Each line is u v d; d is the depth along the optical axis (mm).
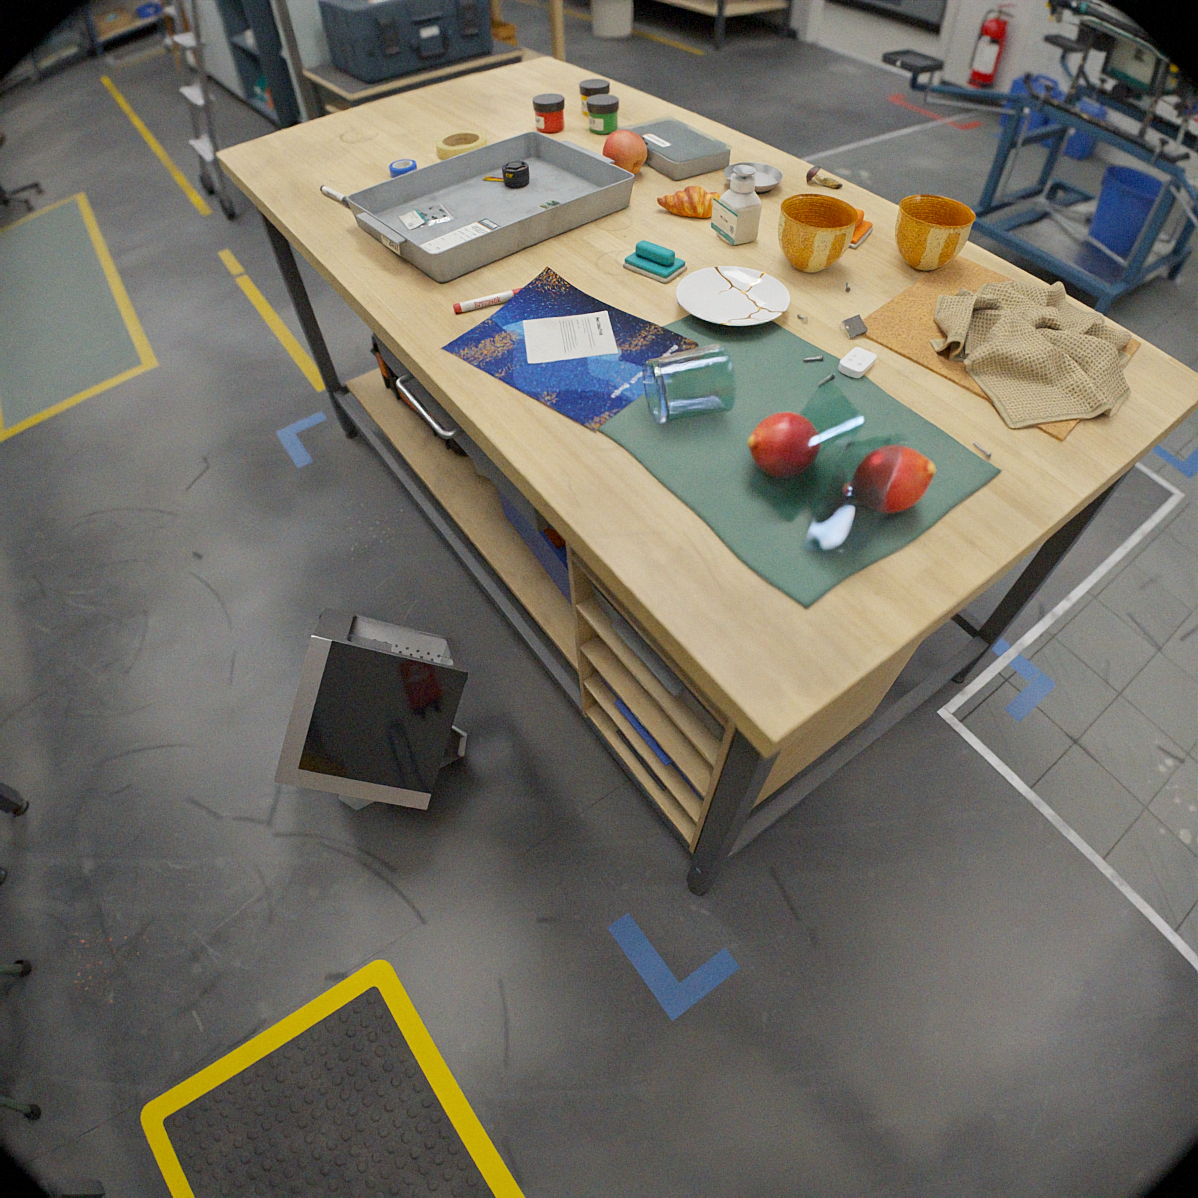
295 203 1229
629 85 3894
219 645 1697
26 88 5567
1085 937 1252
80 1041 1182
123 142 3895
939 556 710
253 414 2206
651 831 1411
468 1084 1159
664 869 1367
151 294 2702
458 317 978
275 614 1747
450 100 1519
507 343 936
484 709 1579
